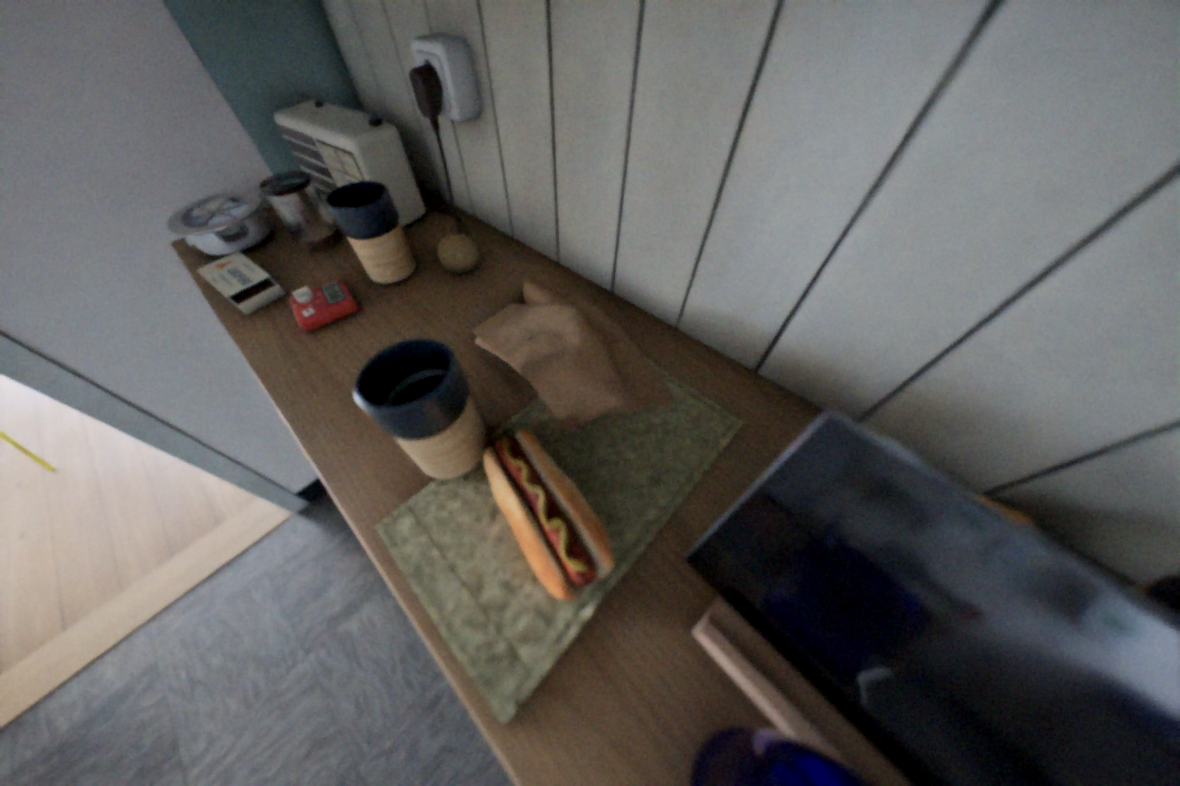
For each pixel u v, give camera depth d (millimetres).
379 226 481
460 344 473
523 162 494
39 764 880
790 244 319
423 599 293
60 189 548
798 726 227
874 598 206
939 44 203
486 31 410
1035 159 203
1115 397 236
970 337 271
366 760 870
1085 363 236
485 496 343
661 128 337
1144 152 179
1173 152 174
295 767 866
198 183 649
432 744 884
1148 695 147
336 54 657
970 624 180
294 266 591
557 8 339
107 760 882
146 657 1005
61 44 487
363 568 1129
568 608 286
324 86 669
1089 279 215
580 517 282
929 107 231
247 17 561
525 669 264
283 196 537
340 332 493
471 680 264
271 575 1124
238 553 1162
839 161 262
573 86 375
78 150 541
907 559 191
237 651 1008
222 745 893
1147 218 190
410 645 1006
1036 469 290
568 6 331
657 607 288
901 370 316
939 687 195
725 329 423
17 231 541
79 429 1475
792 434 380
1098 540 289
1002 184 216
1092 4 167
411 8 470
